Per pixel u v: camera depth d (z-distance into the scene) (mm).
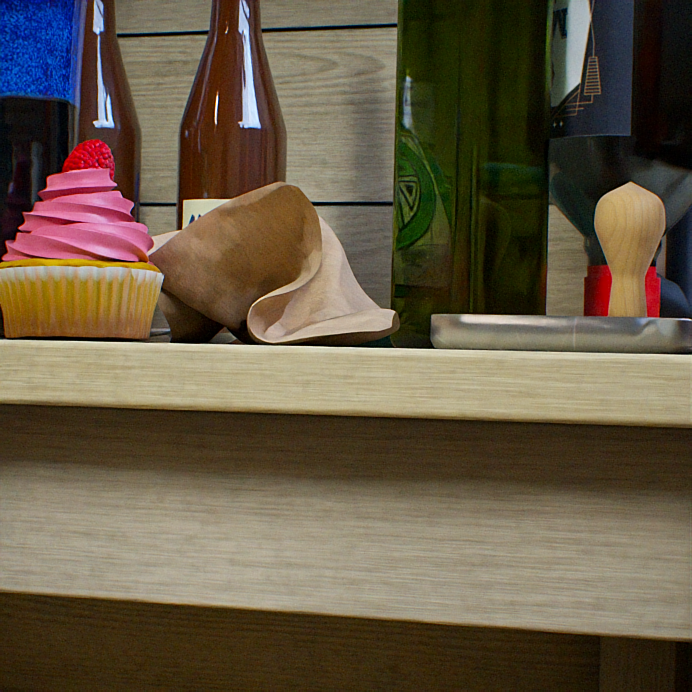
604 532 684
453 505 703
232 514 733
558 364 650
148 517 744
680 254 1053
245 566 730
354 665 1317
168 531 742
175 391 697
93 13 1391
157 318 1371
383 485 712
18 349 719
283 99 1340
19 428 764
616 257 856
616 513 683
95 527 752
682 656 1216
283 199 761
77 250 728
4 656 1409
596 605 685
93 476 753
